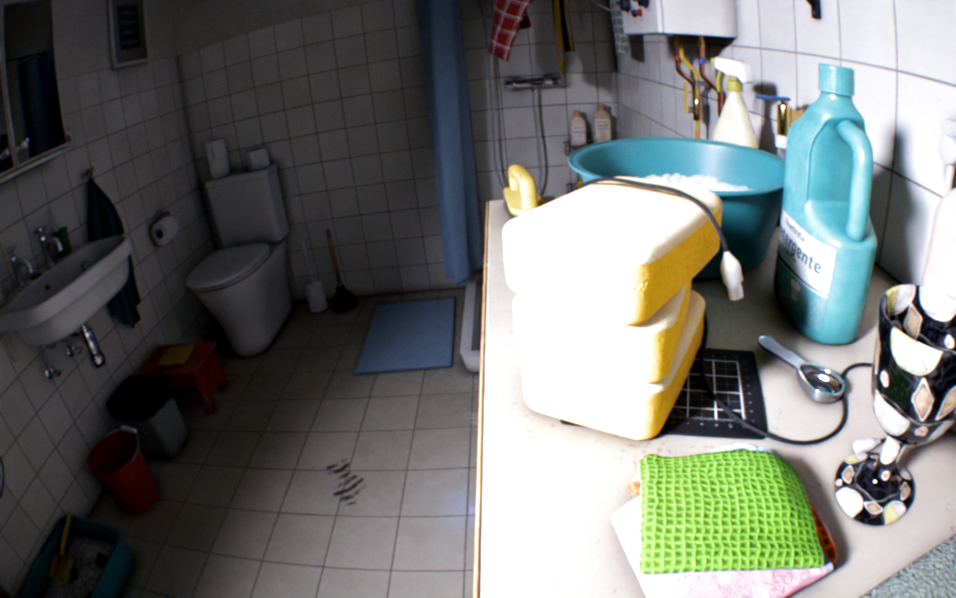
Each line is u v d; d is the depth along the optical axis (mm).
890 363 247
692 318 459
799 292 504
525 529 340
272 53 2169
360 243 2643
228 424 1860
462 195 2251
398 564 1280
